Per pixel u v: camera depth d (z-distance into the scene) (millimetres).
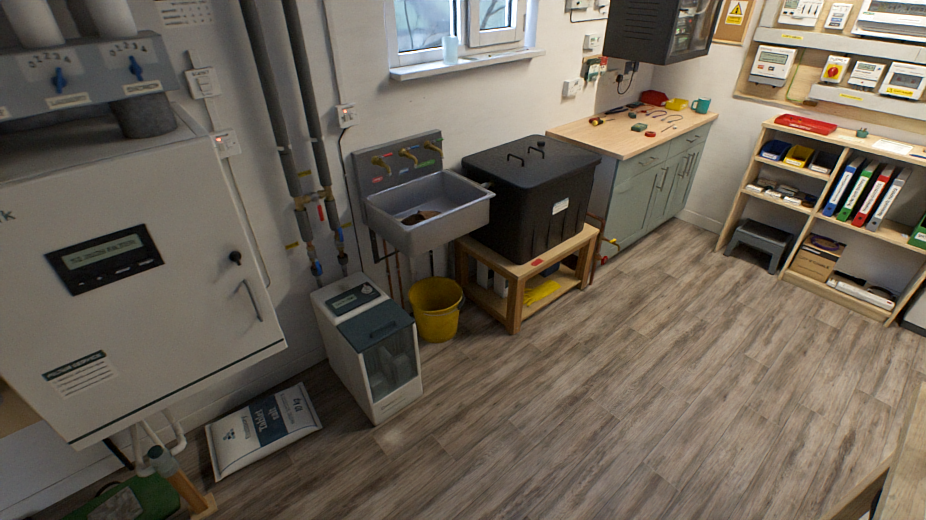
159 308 1085
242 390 1926
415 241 1689
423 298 2346
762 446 1745
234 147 1425
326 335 1892
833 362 2107
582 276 2566
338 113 1614
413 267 2246
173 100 1283
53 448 1490
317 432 1837
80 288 943
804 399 1930
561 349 2220
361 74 1644
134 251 985
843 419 1836
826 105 2341
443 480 1659
